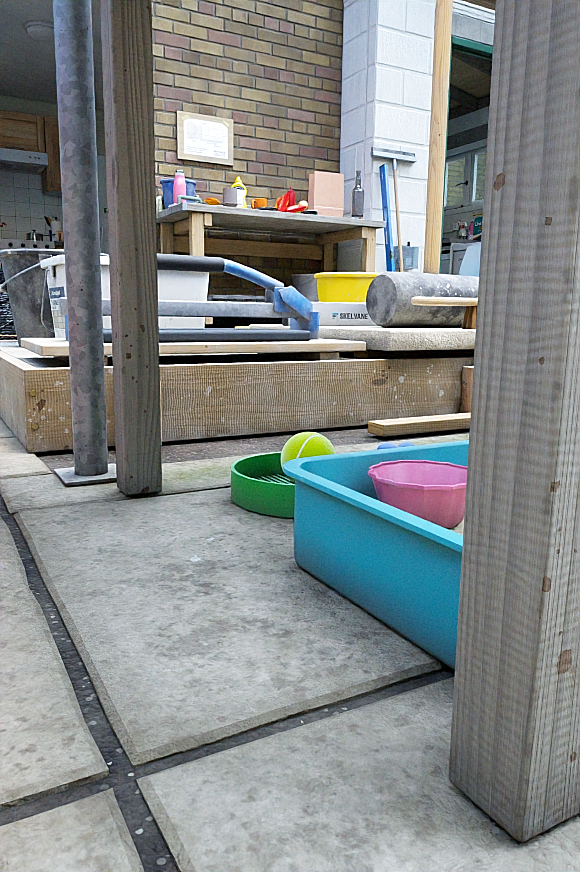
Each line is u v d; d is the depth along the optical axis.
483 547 0.272
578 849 0.269
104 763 0.318
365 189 4.475
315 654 0.418
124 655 0.415
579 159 0.221
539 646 0.252
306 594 0.507
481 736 0.281
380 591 0.453
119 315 0.734
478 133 6.502
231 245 4.363
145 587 0.519
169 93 4.085
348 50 4.526
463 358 1.377
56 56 0.763
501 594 0.265
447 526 0.536
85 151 0.777
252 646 0.427
